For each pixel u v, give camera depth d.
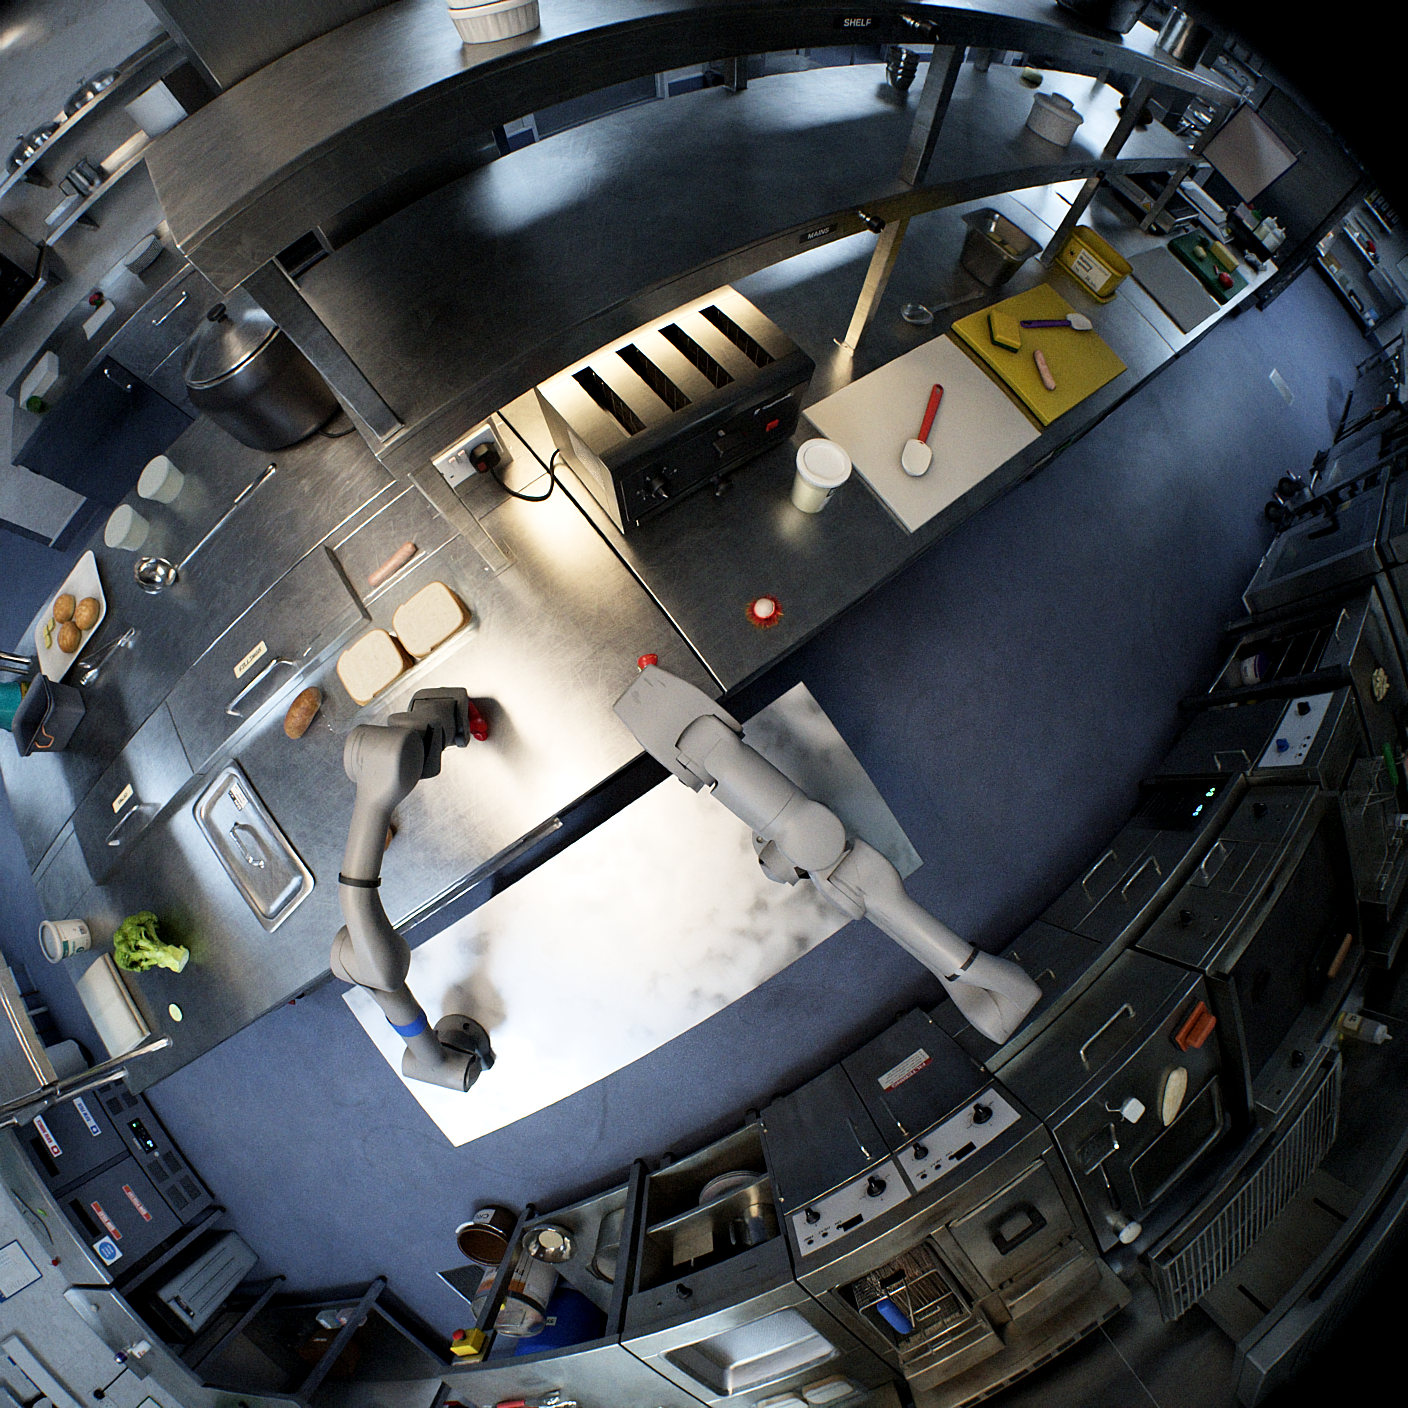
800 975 1.697
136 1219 1.411
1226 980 0.658
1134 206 0.827
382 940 0.542
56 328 1.287
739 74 0.507
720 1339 0.874
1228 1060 0.666
